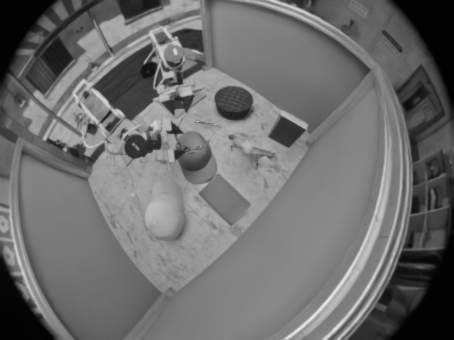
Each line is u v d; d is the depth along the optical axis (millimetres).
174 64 330
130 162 649
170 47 290
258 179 638
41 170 238
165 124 433
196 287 378
